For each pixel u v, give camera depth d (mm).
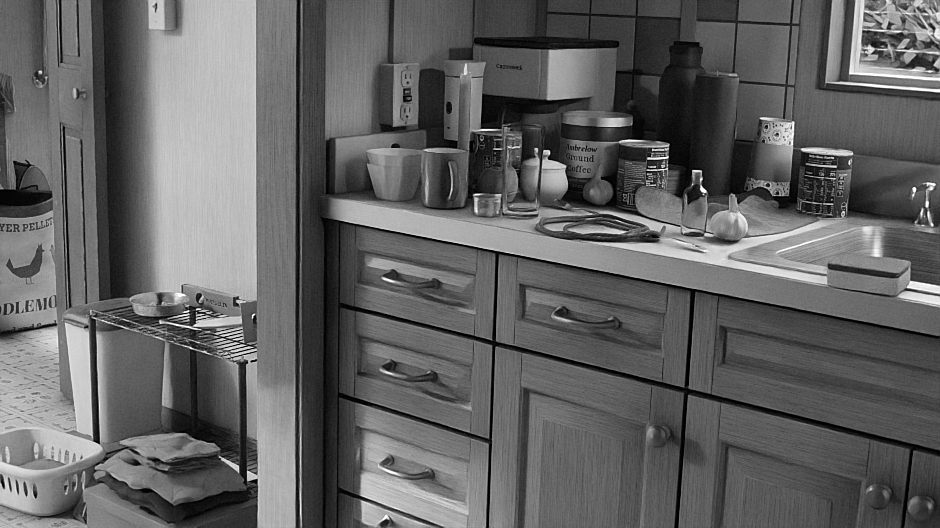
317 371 2366
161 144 3594
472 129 2401
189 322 3543
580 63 2420
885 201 2259
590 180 2277
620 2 2576
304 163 2258
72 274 3828
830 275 1690
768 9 2375
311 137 2261
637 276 1895
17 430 3323
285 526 2422
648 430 1909
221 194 3458
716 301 1839
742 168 2428
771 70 2390
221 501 2781
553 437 2067
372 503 2364
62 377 3982
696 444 1895
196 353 3565
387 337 2271
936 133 2214
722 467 1879
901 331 1670
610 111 2524
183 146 3533
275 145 2285
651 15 2535
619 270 1914
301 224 2279
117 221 3780
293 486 2390
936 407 1661
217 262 3511
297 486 2390
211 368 3596
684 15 2486
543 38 2498
